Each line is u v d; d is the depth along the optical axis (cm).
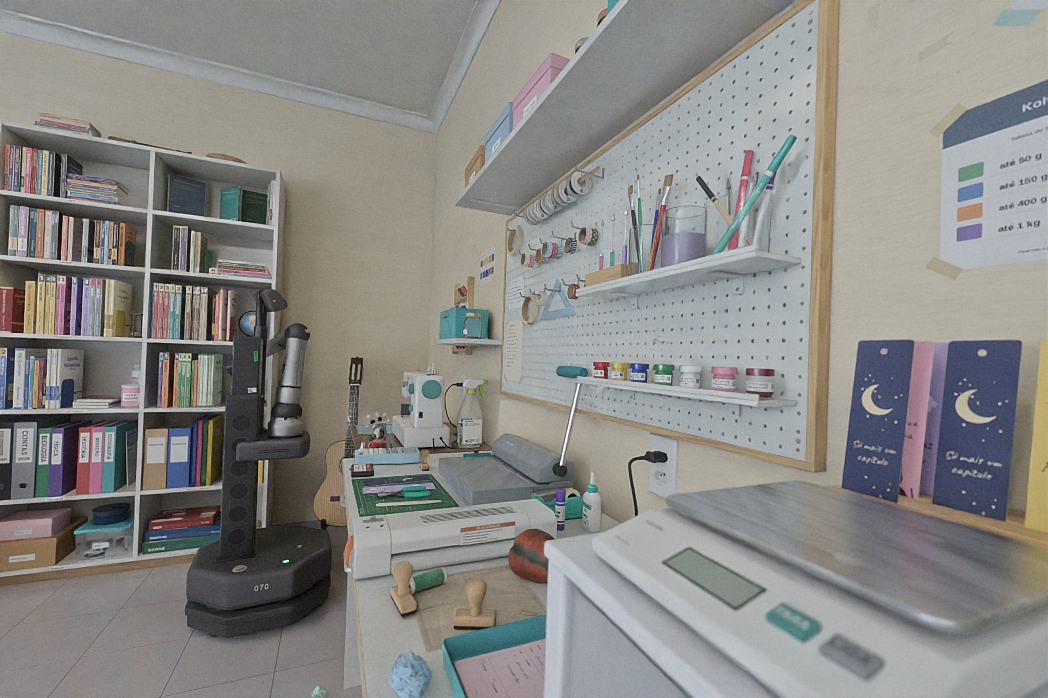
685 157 81.4
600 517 91.1
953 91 48.0
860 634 20.7
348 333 282.4
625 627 27.1
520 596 65.1
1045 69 41.7
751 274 67.6
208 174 243.0
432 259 302.3
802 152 60.9
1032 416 41.7
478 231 206.7
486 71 204.3
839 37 59.2
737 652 21.8
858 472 44.8
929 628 20.8
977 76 46.2
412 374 174.1
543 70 99.2
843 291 57.6
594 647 36.3
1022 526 35.9
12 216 197.7
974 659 18.8
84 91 230.5
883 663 18.9
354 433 191.4
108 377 233.6
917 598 21.2
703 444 74.6
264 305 200.4
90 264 207.0
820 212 57.9
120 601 188.8
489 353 185.9
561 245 123.0
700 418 75.9
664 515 35.0
